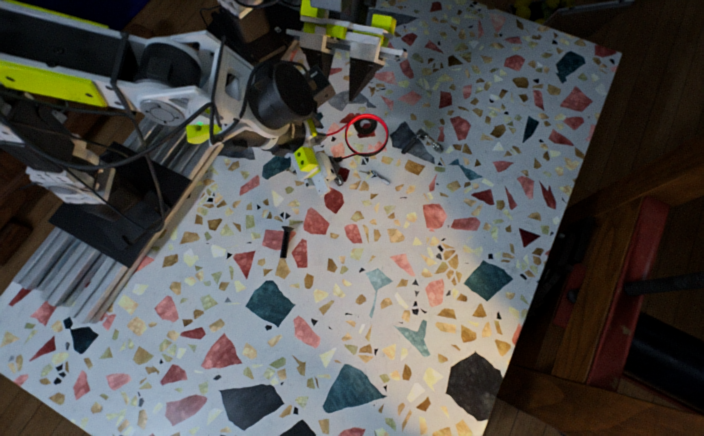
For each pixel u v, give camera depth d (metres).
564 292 0.902
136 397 0.626
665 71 1.871
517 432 1.368
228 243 0.711
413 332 0.651
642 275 0.716
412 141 0.751
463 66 0.834
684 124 1.770
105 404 0.624
